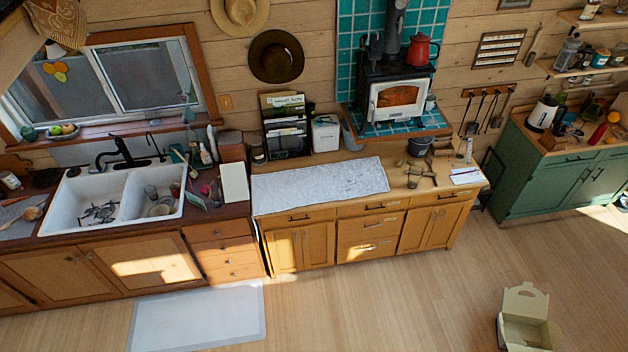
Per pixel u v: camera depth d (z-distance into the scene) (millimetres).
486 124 2765
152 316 2585
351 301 2638
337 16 1920
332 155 2458
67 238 1999
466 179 2265
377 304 2616
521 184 2698
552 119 2472
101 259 2256
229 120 2349
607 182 2833
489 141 2916
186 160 2391
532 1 2052
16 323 2576
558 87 2602
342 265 2845
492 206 3127
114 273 2395
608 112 2642
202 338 2470
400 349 2396
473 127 2709
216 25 1886
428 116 2238
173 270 2483
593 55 2274
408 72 1860
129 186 2251
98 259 2239
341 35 2004
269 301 2655
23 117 2218
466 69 2354
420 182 2264
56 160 2348
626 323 2455
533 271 2757
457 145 2494
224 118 2331
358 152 2471
